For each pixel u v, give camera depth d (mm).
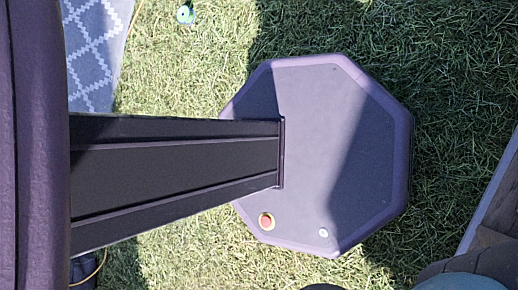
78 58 1685
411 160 768
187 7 1224
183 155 480
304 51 1018
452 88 802
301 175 764
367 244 923
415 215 853
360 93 687
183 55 1293
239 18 1135
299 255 1044
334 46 964
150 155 423
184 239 1314
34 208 120
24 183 117
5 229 111
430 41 832
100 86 1588
